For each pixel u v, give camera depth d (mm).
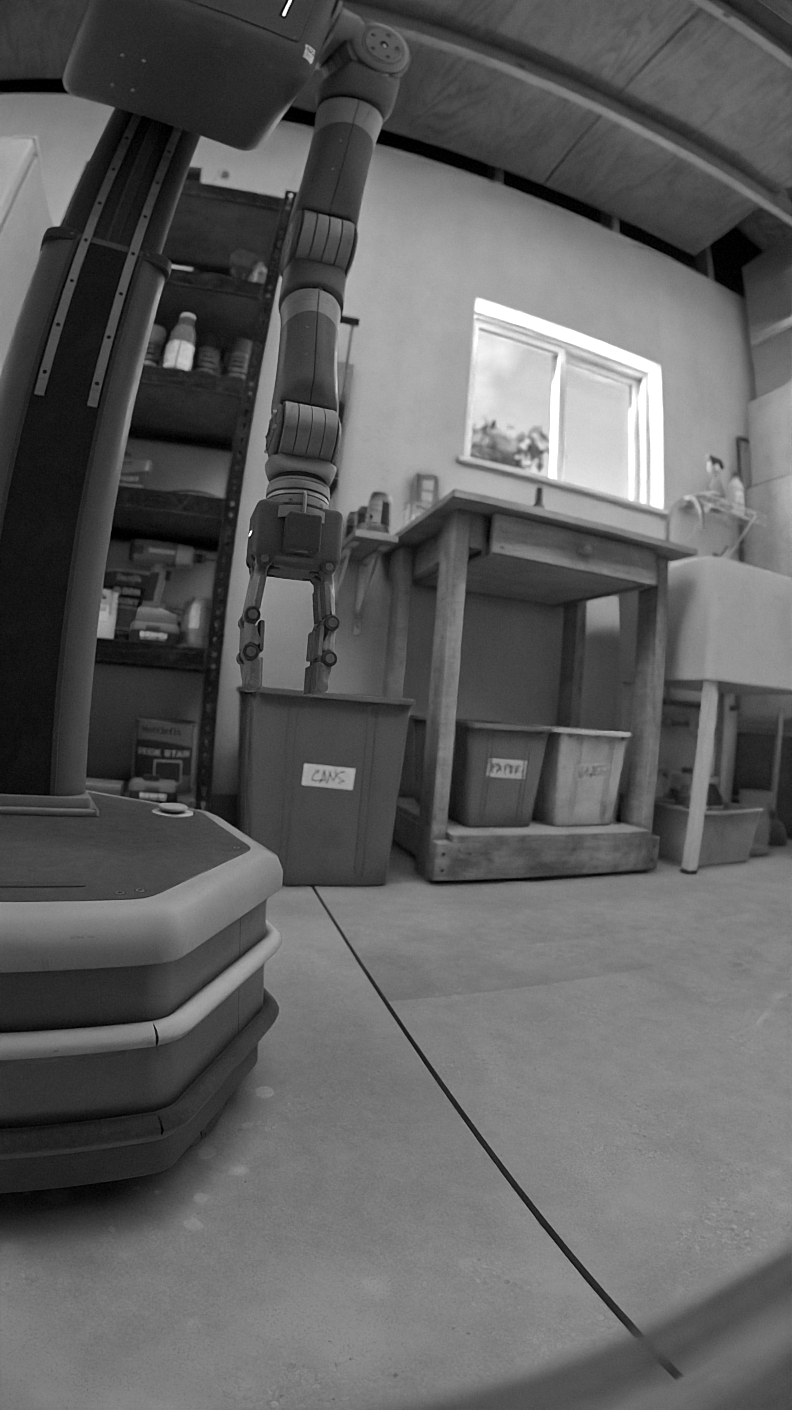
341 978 849
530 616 2141
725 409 2520
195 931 396
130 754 1694
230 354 1558
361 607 1895
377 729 1331
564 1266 336
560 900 1324
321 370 605
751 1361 109
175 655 1372
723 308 2560
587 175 2110
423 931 1080
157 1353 223
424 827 1469
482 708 2074
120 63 464
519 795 1548
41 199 1119
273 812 1261
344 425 1882
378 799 1337
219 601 1404
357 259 1936
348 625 1922
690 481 2422
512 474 2122
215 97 542
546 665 2161
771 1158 440
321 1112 524
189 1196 380
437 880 1390
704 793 1611
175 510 1371
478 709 2069
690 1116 526
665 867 1673
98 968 350
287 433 571
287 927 1034
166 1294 276
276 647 1846
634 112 1711
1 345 1180
